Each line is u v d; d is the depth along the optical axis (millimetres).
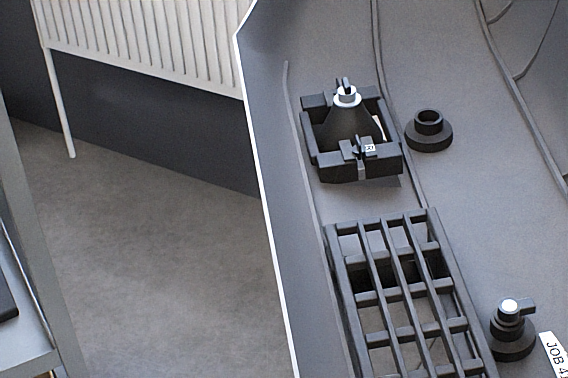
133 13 2136
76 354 1292
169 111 2477
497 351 921
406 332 879
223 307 2203
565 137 1097
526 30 1211
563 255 1002
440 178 1130
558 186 1061
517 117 1162
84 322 2192
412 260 1038
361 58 1280
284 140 1104
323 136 1144
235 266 2308
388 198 1105
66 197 2563
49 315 1229
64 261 2362
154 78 2430
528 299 921
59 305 1228
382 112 1167
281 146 1086
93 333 2163
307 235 997
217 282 2269
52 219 2494
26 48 2644
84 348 2128
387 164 1097
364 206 1088
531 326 940
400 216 1005
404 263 1043
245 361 2070
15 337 1331
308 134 1146
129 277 2302
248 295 2228
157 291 2258
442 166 1144
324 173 1093
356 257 964
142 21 2127
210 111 2393
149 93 2476
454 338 952
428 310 2148
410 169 1133
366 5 1302
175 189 2556
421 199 1096
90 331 2169
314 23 1279
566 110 1105
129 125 2602
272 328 2141
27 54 2659
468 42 1273
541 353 925
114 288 2275
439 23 1294
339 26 1289
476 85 1225
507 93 1194
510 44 1240
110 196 2553
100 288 2278
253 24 1188
